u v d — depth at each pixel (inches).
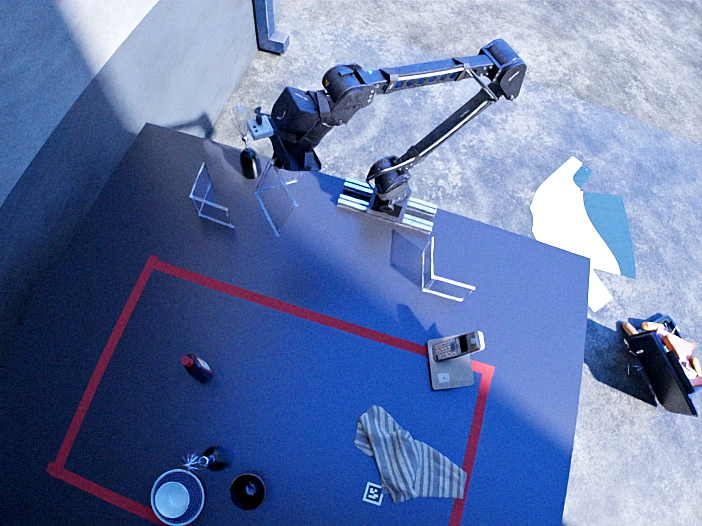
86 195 59.22
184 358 35.02
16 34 38.44
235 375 41.45
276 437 39.38
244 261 46.47
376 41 109.93
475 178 93.59
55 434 37.48
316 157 33.34
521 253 49.44
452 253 48.75
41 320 41.90
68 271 44.38
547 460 40.03
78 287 43.74
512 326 45.64
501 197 92.05
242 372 41.63
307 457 38.85
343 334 43.98
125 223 47.27
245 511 33.35
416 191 90.92
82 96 51.86
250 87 99.90
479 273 47.97
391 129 97.48
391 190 42.50
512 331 45.41
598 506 67.20
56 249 55.93
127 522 35.03
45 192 50.70
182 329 42.89
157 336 42.37
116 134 61.79
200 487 36.31
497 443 40.49
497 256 49.03
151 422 38.92
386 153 94.49
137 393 39.90
